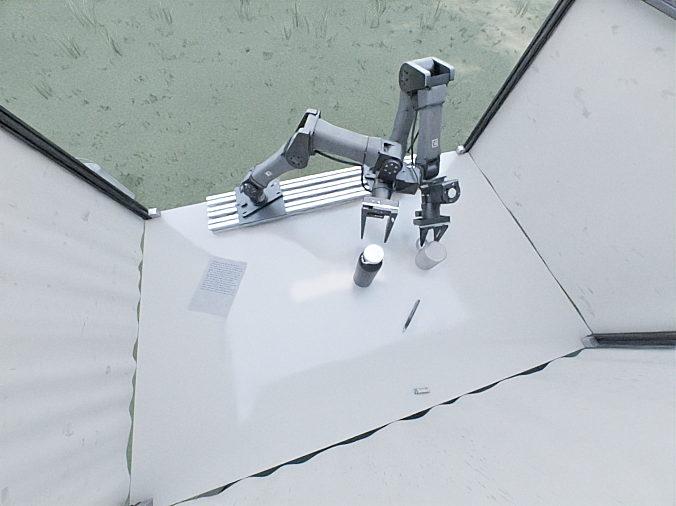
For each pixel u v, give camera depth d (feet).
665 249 1.753
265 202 2.724
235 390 2.092
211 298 2.426
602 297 2.258
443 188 1.930
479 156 3.255
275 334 2.301
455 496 1.045
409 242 2.779
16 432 1.284
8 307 1.382
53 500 1.364
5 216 1.493
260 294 2.462
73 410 1.577
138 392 2.059
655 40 1.557
